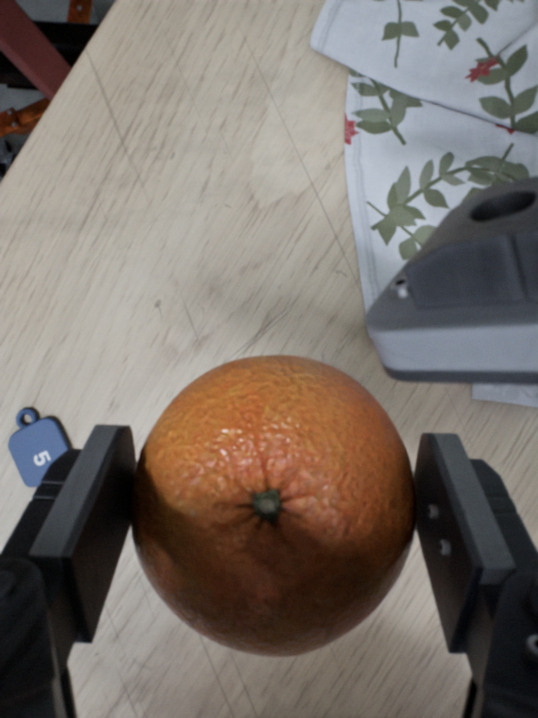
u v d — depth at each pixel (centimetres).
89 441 10.8
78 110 27.1
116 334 26.4
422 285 5.6
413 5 25.5
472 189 23.5
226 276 26.2
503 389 24.3
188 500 10.2
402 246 25.6
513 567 8.3
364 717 24.7
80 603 8.9
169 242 26.4
